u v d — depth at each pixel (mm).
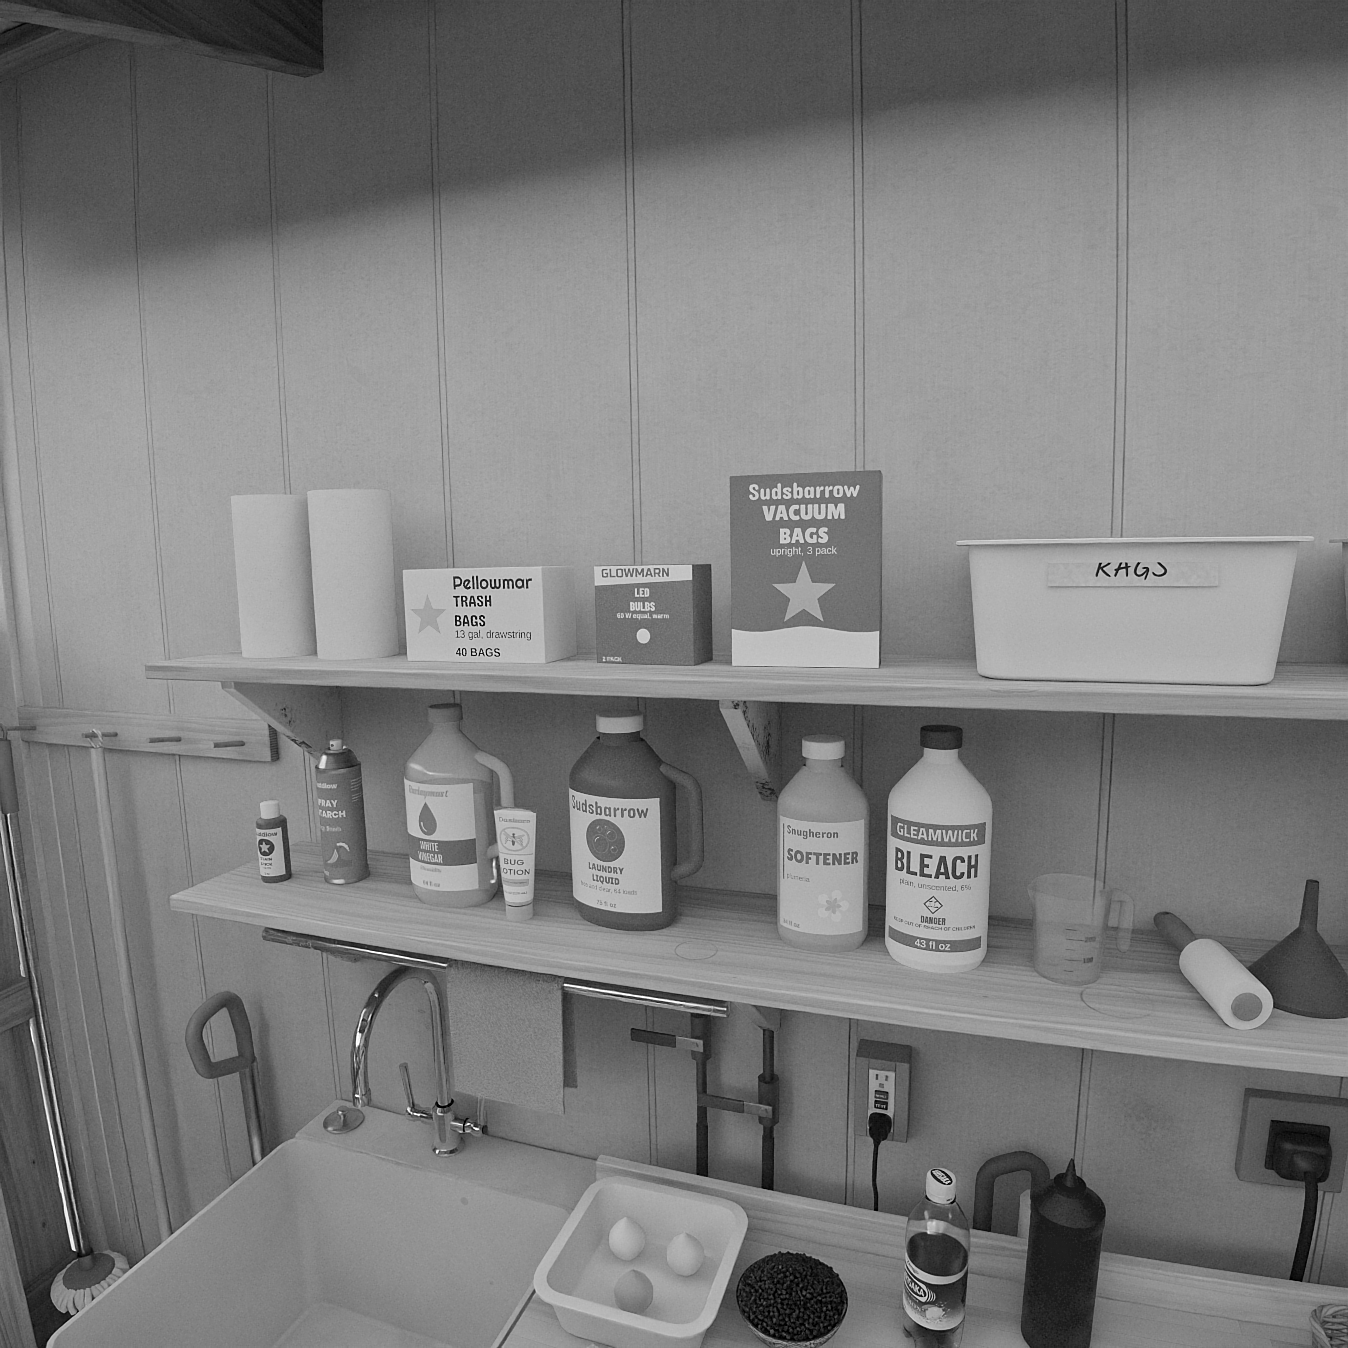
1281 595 770
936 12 994
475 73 1191
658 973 979
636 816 1066
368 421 1320
